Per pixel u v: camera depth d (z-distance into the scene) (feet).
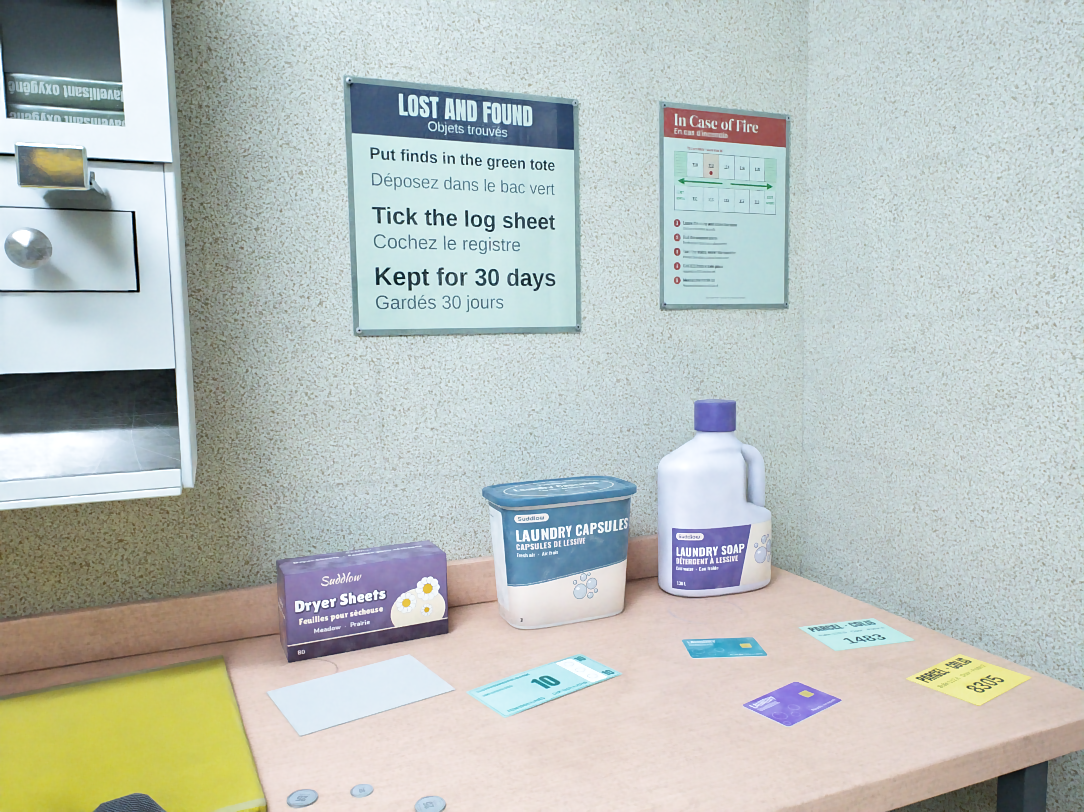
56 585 2.928
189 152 2.978
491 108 3.392
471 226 3.401
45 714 2.496
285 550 3.229
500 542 3.205
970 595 3.287
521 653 2.945
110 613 2.942
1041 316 2.944
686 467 3.463
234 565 3.159
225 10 2.982
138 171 2.339
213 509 3.113
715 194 3.848
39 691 2.661
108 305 2.338
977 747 2.236
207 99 2.984
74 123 2.252
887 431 3.648
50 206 2.263
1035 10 2.902
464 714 2.481
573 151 3.551
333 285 3.214
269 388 3.152
